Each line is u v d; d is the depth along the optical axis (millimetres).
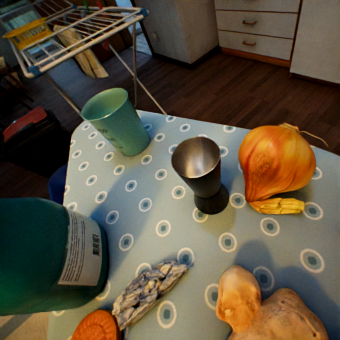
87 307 174
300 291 146
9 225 123
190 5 1806
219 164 145
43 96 2776
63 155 1481
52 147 1393
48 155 1402
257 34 1756
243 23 1734
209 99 1751
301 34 1340
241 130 265
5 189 1658
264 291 151
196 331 146
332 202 179
